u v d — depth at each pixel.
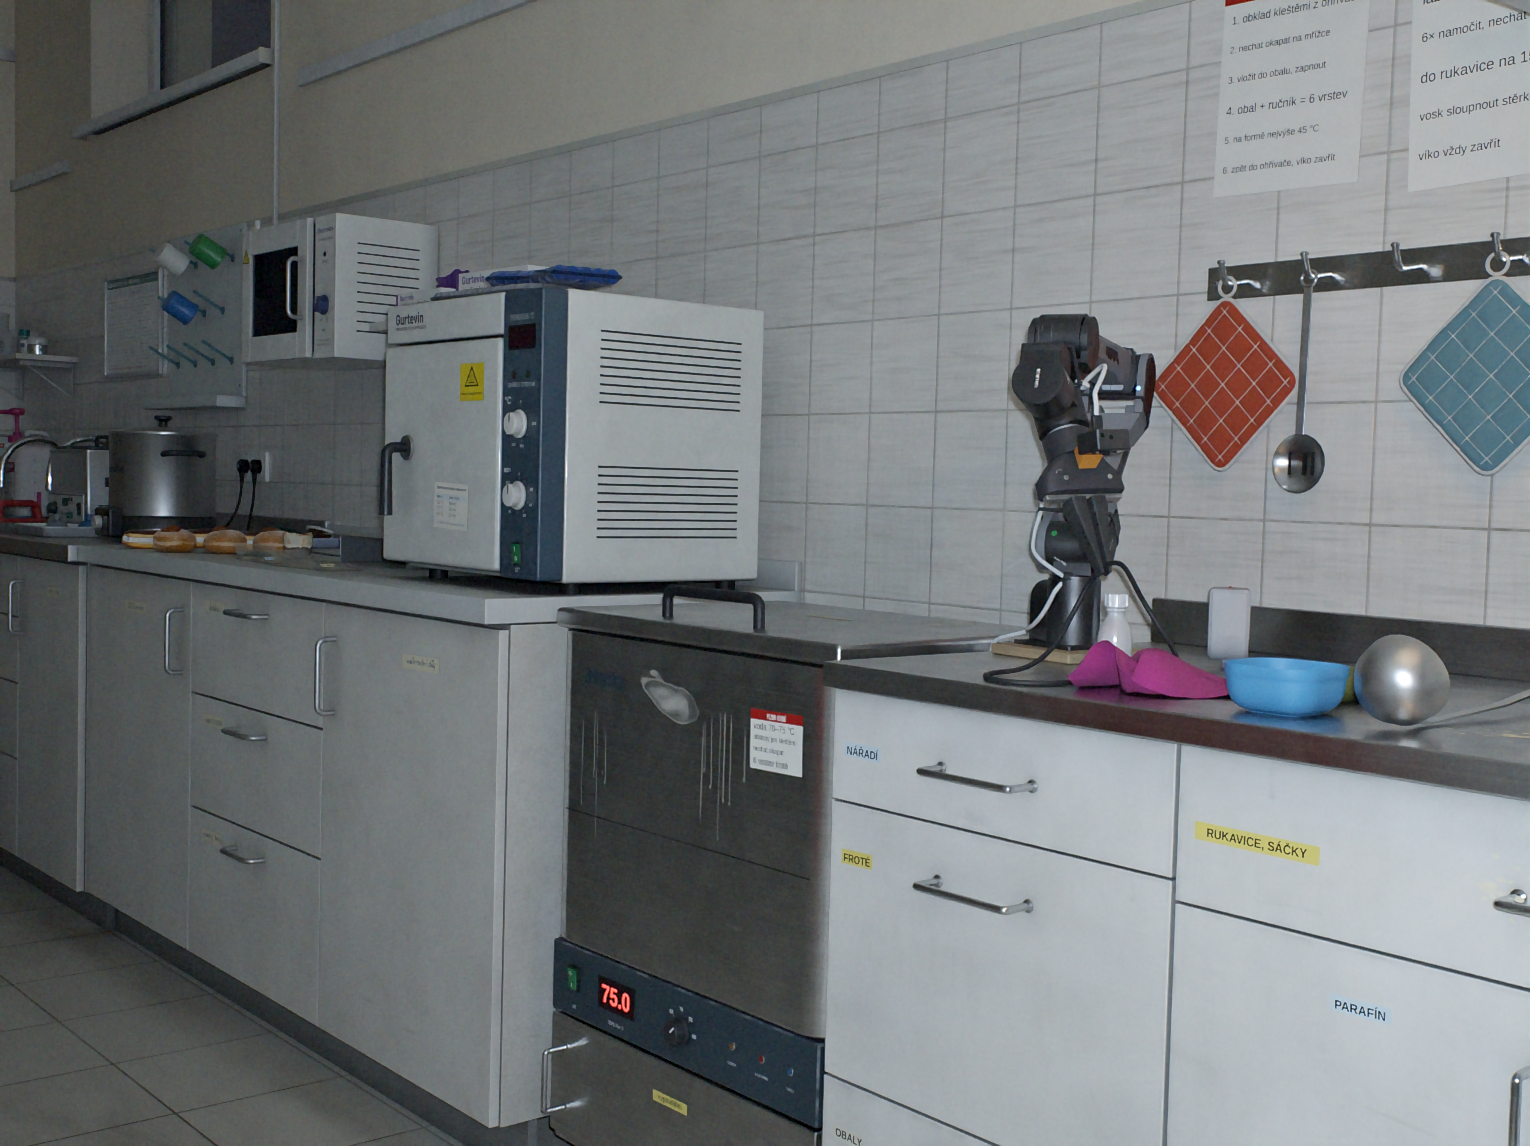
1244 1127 1.543
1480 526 1.987
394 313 2.930
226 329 4.737
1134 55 2.359
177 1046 3.203
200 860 3.419
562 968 2.498
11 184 6.181
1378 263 2.077
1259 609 2.195
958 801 1.809
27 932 3.958
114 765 3.790
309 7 4.338
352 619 2.895
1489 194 1.975
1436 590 2.030
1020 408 2.525
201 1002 3.469
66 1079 3.019
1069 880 1.694
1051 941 1.713
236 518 4.687
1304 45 2.154
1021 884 1.743
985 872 1.781
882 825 1.899
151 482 4.060
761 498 2.989
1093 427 1.872
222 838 3.333
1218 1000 1.562
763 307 2.978
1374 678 1.470
